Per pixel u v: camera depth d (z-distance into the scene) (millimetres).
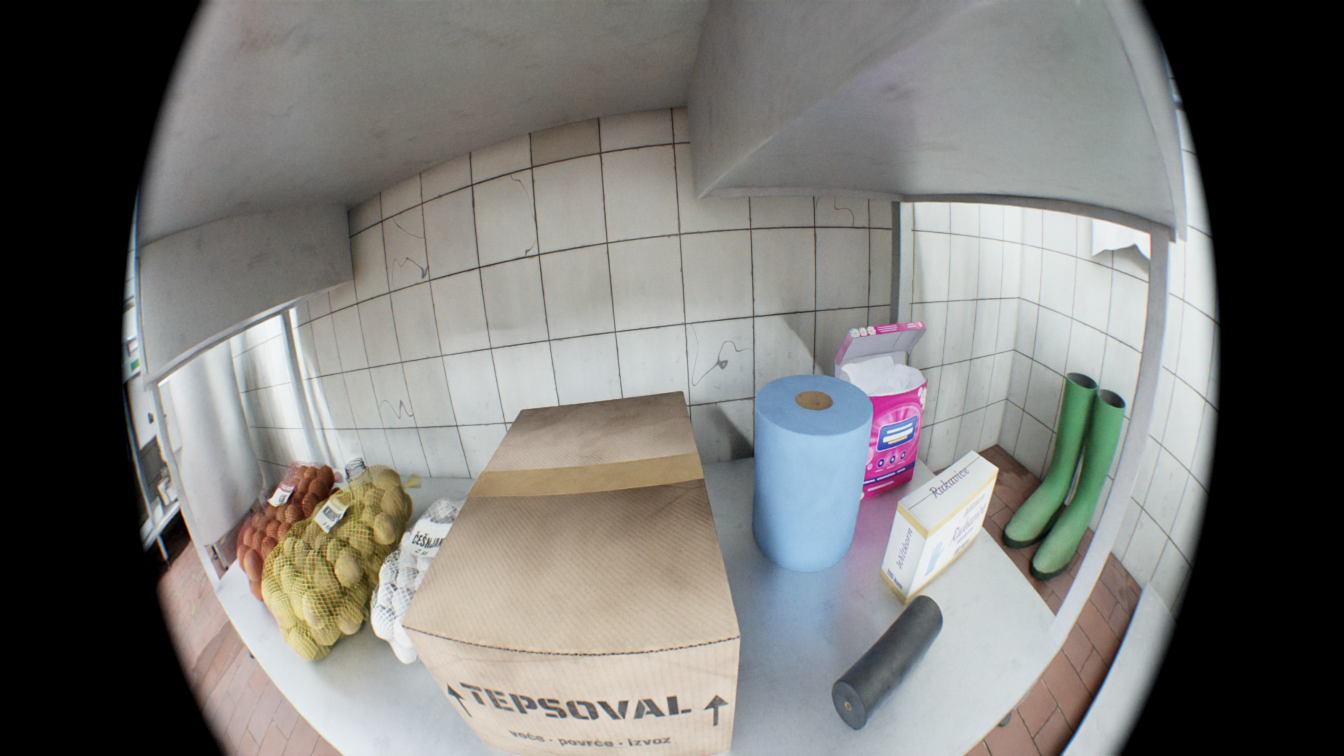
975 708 190
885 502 555
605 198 652
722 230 677
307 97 164
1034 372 682
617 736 233
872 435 536
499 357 718
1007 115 94
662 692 217
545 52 330
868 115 158
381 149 396
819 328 733
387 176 527
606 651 202
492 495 359
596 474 391
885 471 561
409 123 366
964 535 376
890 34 65
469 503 344
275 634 211
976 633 271
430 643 197
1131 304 250
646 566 270
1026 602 255
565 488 370
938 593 355
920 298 726
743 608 433
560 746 238
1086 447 360
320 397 717
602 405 556
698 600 236
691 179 650
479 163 616
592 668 205
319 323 663
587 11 270
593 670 206
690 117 534
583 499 353
